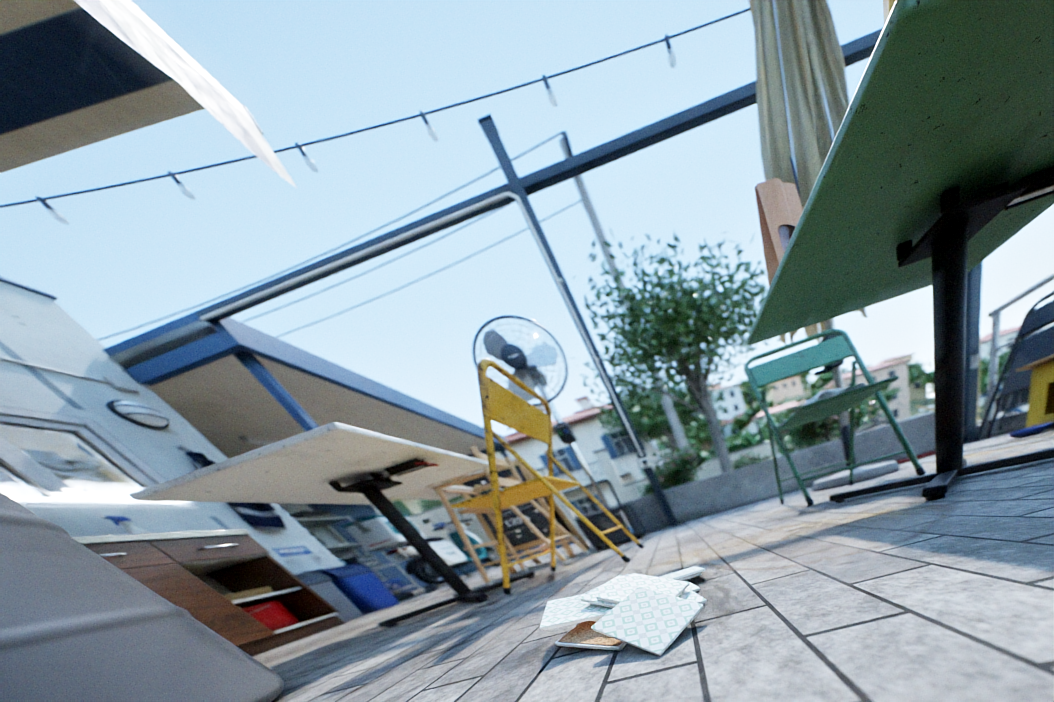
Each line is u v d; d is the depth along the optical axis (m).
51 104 0.942
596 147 1.565
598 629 0.344
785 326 0.900
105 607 0.417
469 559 4.290
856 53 1.464
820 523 0.788
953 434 0.790
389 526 3.299
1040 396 1.529
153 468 1.897
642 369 3.606
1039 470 0.673
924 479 0.888
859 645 0.237
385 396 2.898
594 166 1.616
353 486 1.079
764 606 0.363
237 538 1.753
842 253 0.653
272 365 2.235
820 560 0.479
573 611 0.411
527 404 1.033
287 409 2.148
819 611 0.311
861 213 0.559
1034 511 0.423
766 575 0.481
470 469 1.387
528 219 1.658
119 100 0.960
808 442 3.577
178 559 1.520
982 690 0.167
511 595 1.111
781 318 0.848
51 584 0.387
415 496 1.666
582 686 0.297
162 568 1.463
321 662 0.849
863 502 0.929
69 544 0.437
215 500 0.968
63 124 0.984
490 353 1.763
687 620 0.342
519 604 0.869
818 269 0.683
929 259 0.768
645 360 3.480
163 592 1.436
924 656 0.205
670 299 3.315
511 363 1.707
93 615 0.402
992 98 0.423
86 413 1.750
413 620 1.203
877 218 0.582
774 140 1.172
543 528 2.189
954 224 0.602
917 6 0.315
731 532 1.108
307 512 3.929
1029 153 0.533
